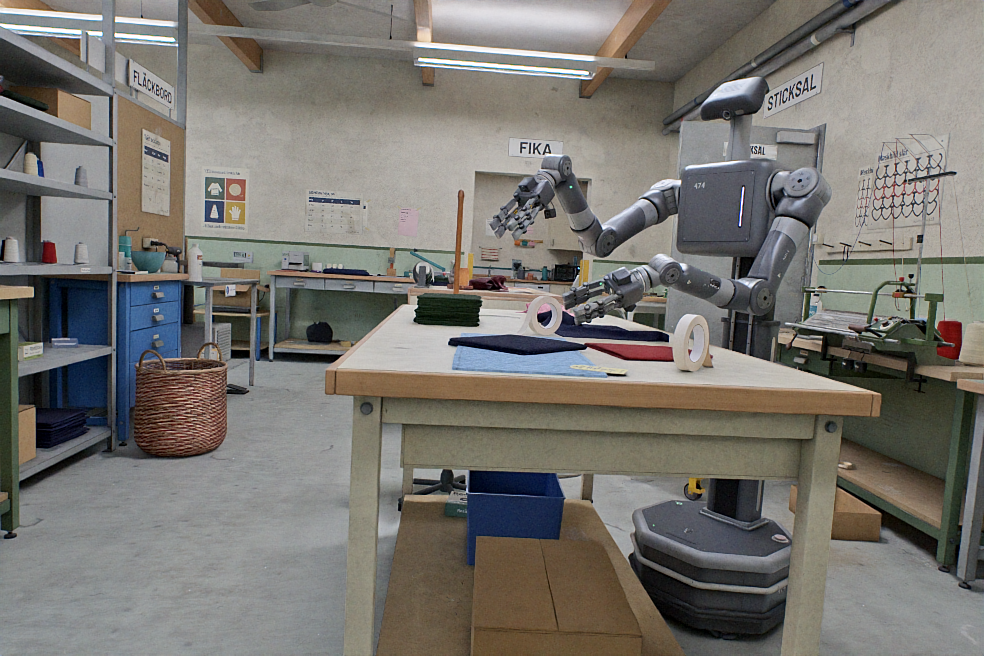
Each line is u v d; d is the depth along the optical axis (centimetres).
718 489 214.8
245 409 444.4
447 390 91.3
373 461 94.6
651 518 212.5
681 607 190.7
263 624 185.3
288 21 606.5
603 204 733.4
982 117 302.7
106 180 394.9
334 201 711.6
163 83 468.2
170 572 212.3
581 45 626.1
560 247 1132.9
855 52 401.3
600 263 739.3
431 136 713.2
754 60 512.7
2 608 185.9
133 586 202.2
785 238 174.0
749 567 185.2
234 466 322.8
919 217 339.2
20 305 320.4
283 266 680.9
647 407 93.7
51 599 192.1
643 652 151.9
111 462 318.4
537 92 716.9
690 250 199.6
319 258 716.6
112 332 329.3
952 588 232.8
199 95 692.2
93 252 384.4
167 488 287.6
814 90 443.9
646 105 726.7
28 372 264.2
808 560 100.8
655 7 470.7
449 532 214.5
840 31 403.1
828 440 99.3
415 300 372.3
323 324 693.6
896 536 279.6
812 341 333.2
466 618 162.3
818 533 100.5
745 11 527.0
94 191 306.7
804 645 102.1
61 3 593.6
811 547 100.7
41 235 334.3
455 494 237.3
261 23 615.6
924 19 343.4
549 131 721.7
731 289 168.3
